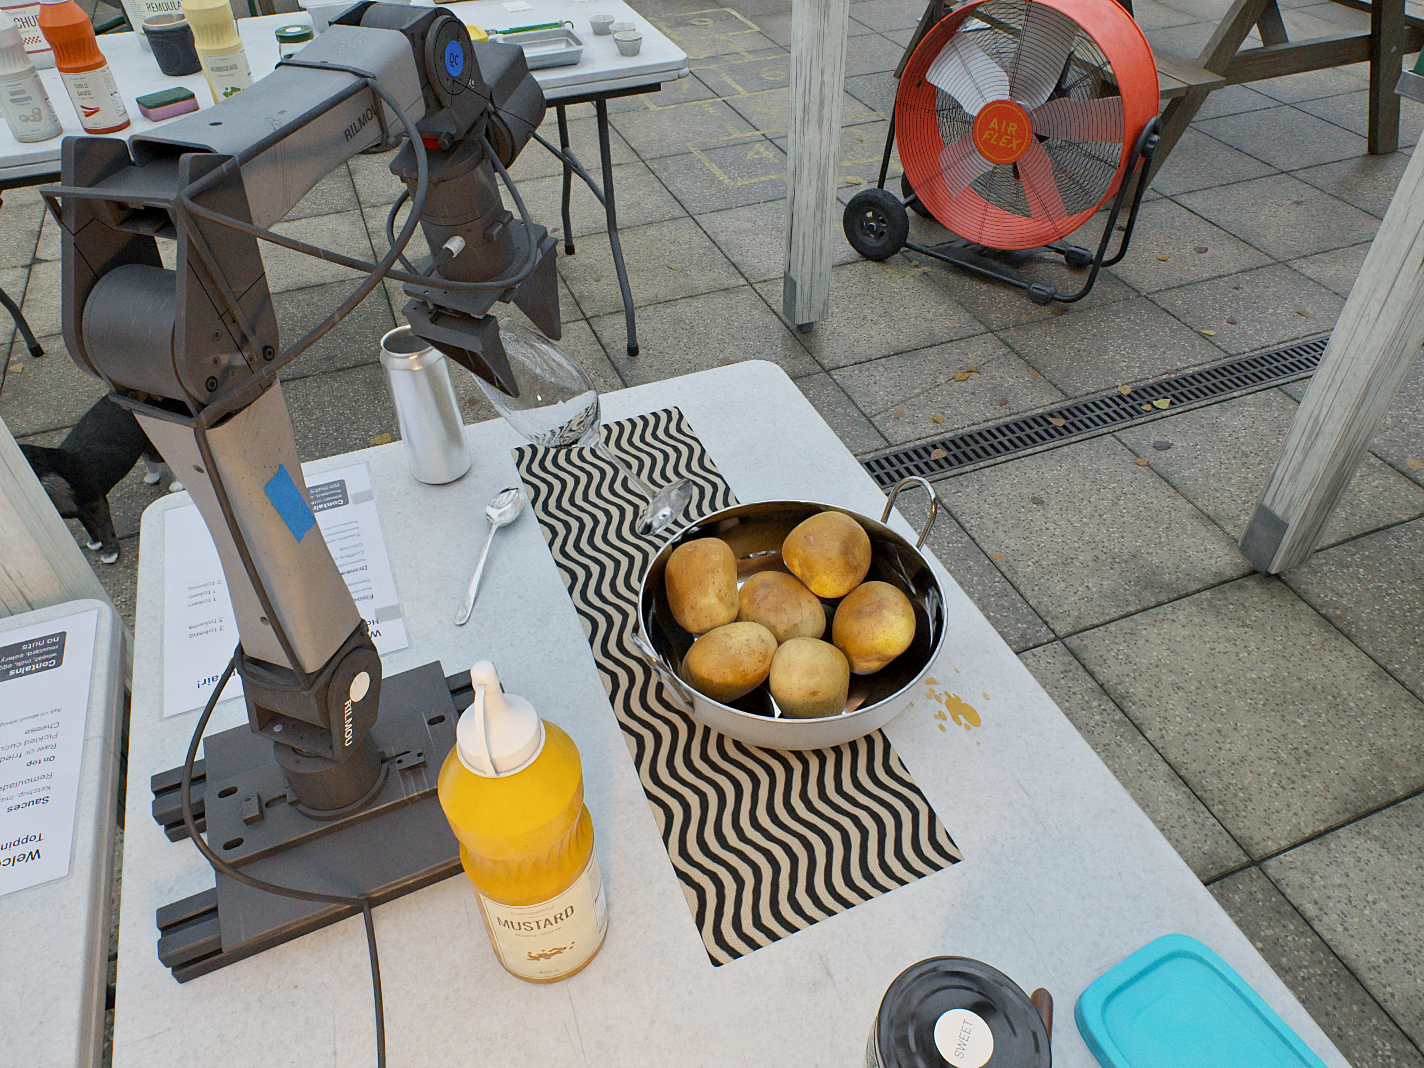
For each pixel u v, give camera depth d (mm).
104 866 793
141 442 2130
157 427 535
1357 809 1618
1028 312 2797
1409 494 2192
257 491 560
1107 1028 654
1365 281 1609
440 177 674
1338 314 2759
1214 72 3071
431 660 913
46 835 785
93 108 1870
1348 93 4033
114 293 496
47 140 1886
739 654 817
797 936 715
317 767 696
